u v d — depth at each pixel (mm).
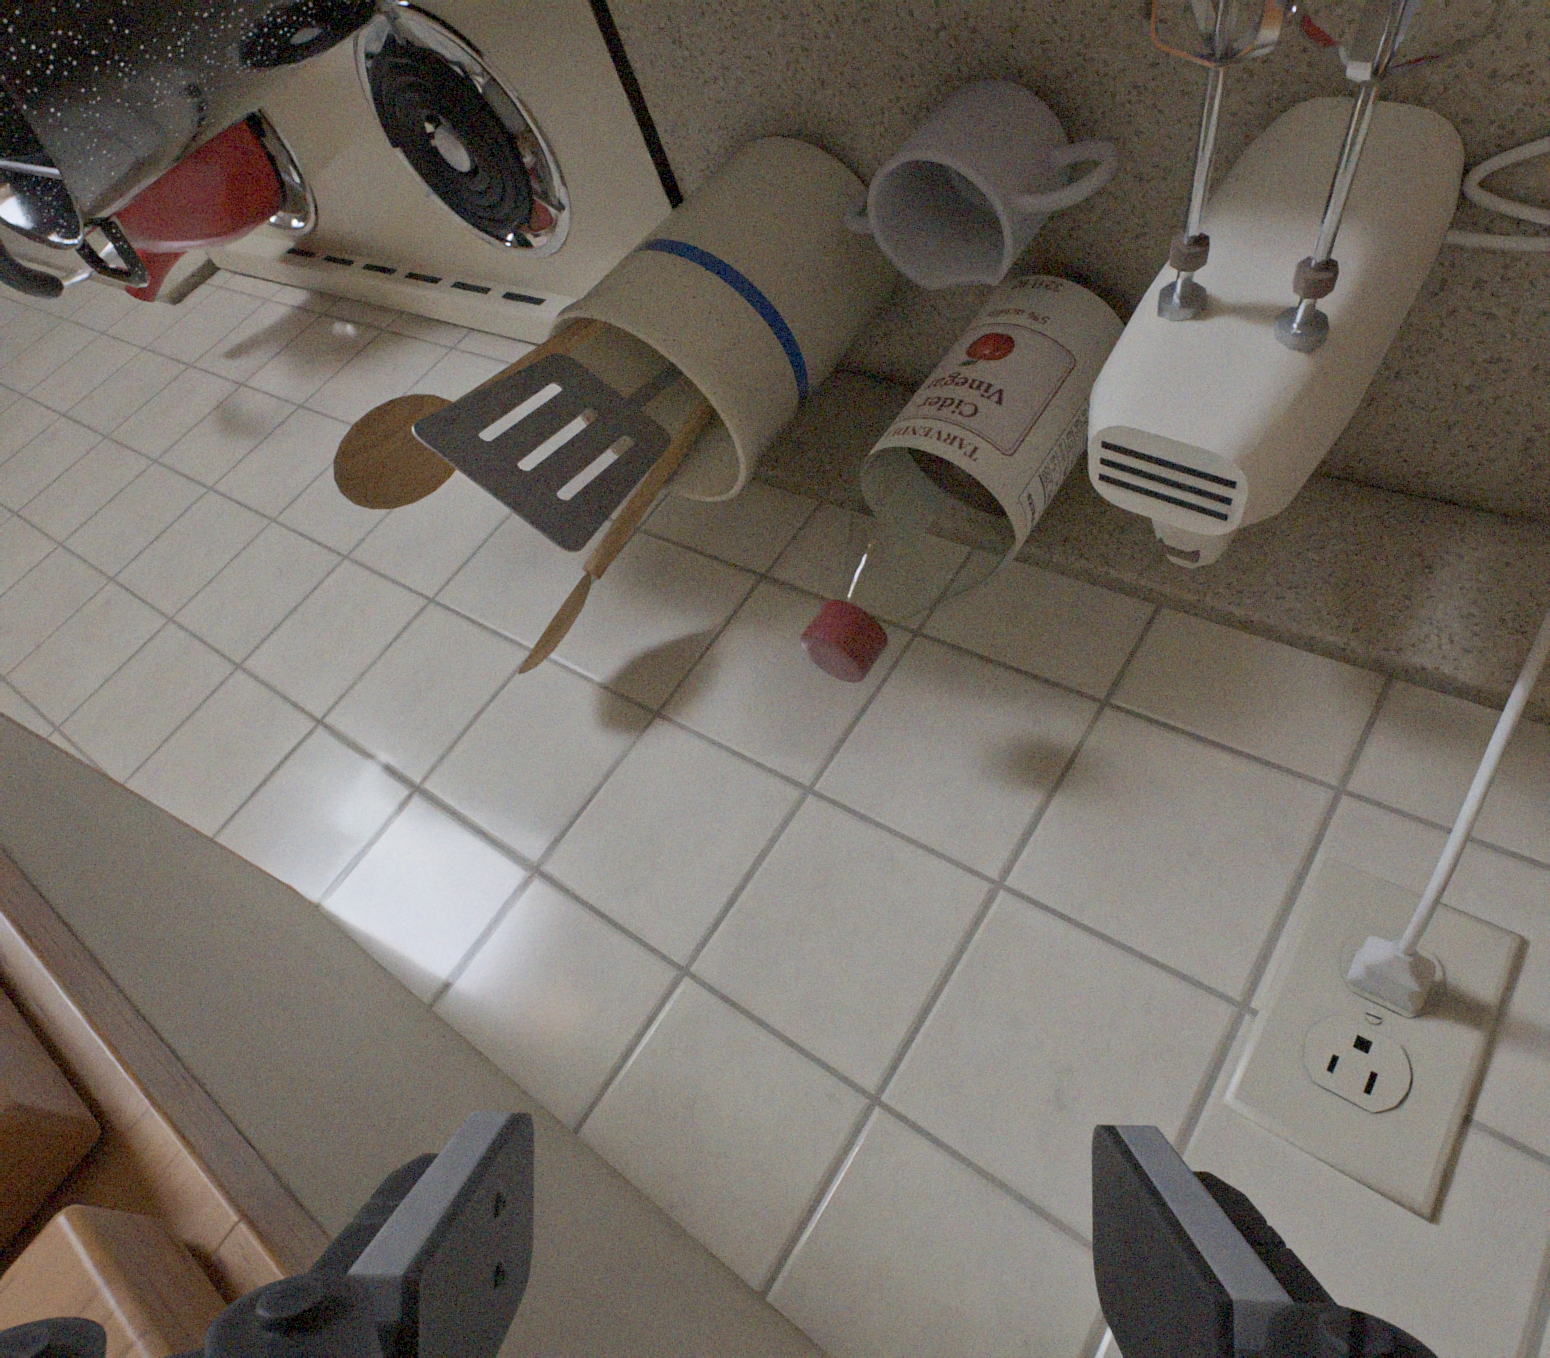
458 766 594
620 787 551
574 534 363
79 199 469
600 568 573
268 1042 239
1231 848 437
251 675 700
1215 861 435
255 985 285
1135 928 429
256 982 289
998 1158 393
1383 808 428
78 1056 171
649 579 640
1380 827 424
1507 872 400
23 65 403
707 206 523
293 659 697
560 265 774
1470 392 440
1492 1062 365
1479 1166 349
